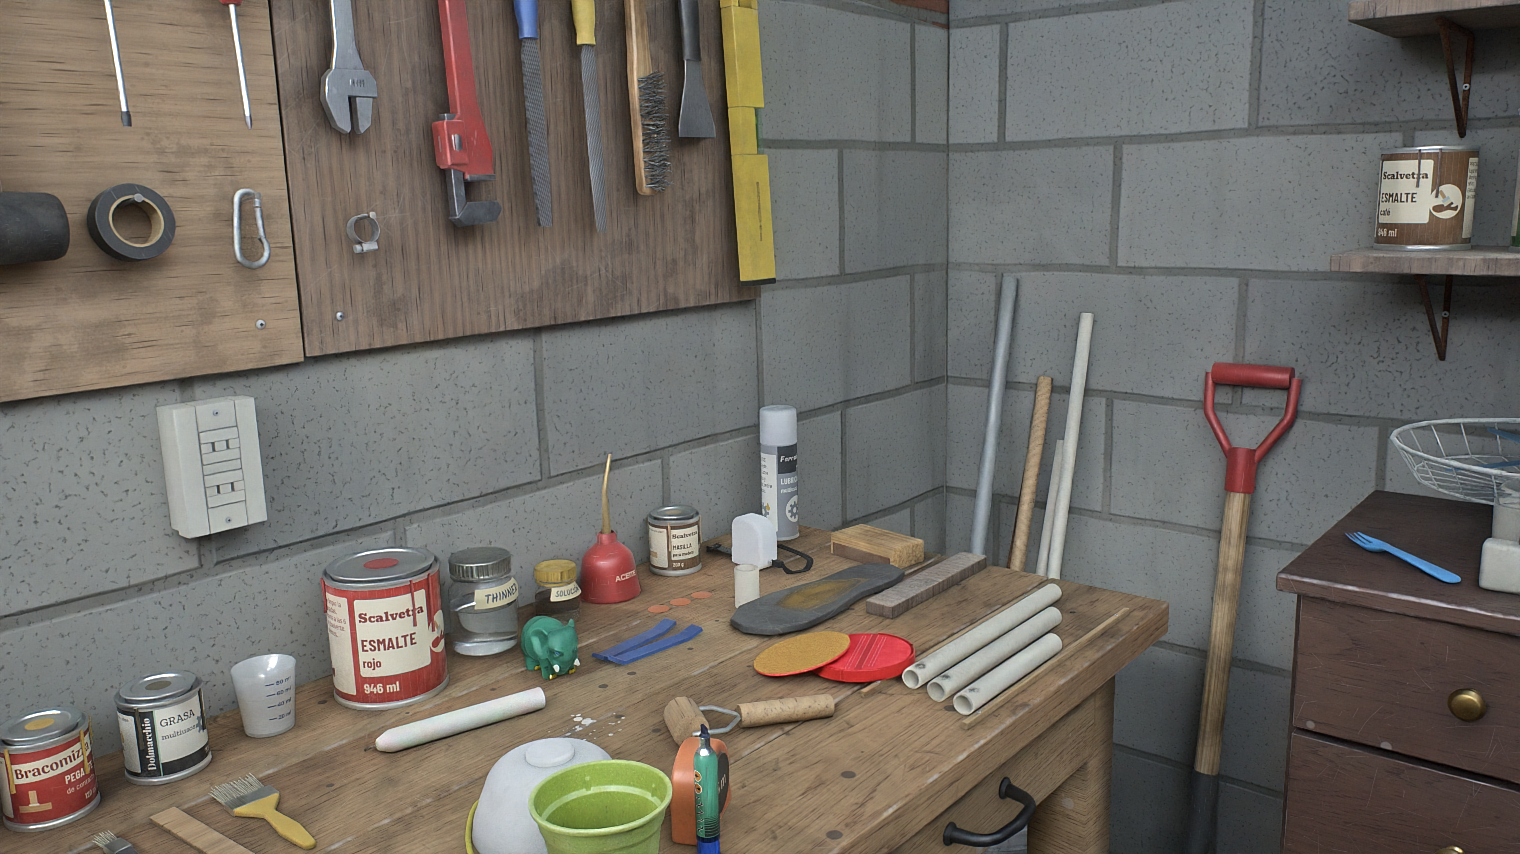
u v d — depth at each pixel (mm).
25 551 956
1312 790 1323
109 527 1004
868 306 1852
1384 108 1551
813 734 1022
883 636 1199
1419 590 1228
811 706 1039
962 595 1360
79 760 907
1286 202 1649
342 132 1089
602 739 1021
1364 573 1284
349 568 1106
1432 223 1413
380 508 1208
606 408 1439
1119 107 1779
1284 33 1614
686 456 1561
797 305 1711
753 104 1507
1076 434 1851
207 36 1006
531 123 1245
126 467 1010
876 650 1161
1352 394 1635
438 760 990
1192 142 1718
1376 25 1391
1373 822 1286
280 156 1068
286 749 1016
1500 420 1450
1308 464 1688
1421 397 1580
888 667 1114
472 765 980
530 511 1363
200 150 1012
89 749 921
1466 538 1400
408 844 862
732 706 1081
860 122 1783
